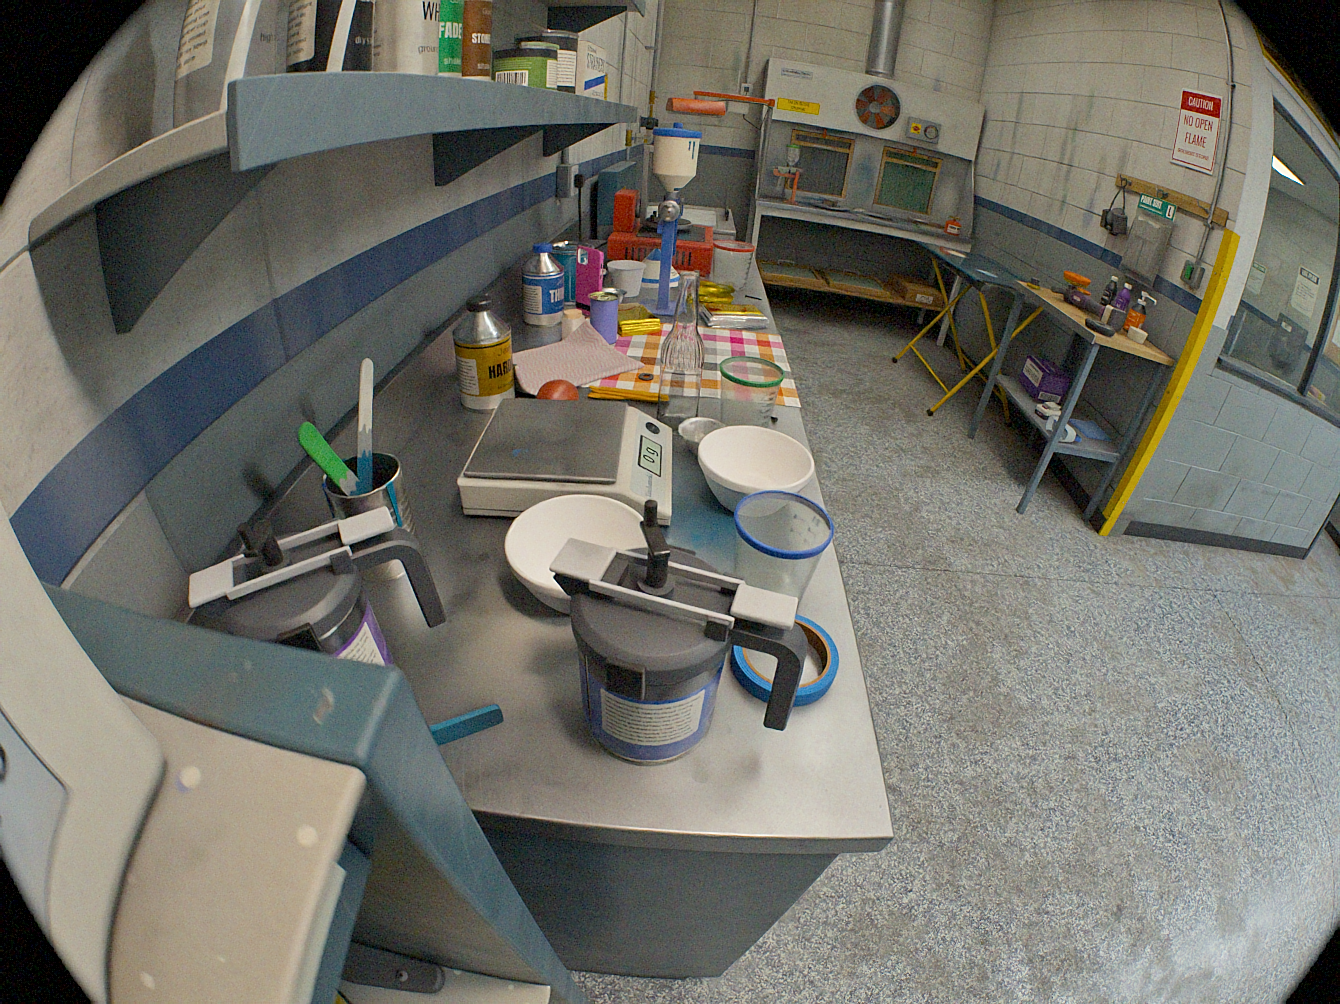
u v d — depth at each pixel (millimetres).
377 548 391
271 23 177
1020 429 3055
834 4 2977
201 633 94
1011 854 1195
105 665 82
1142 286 1981
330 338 562
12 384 171
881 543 2121
